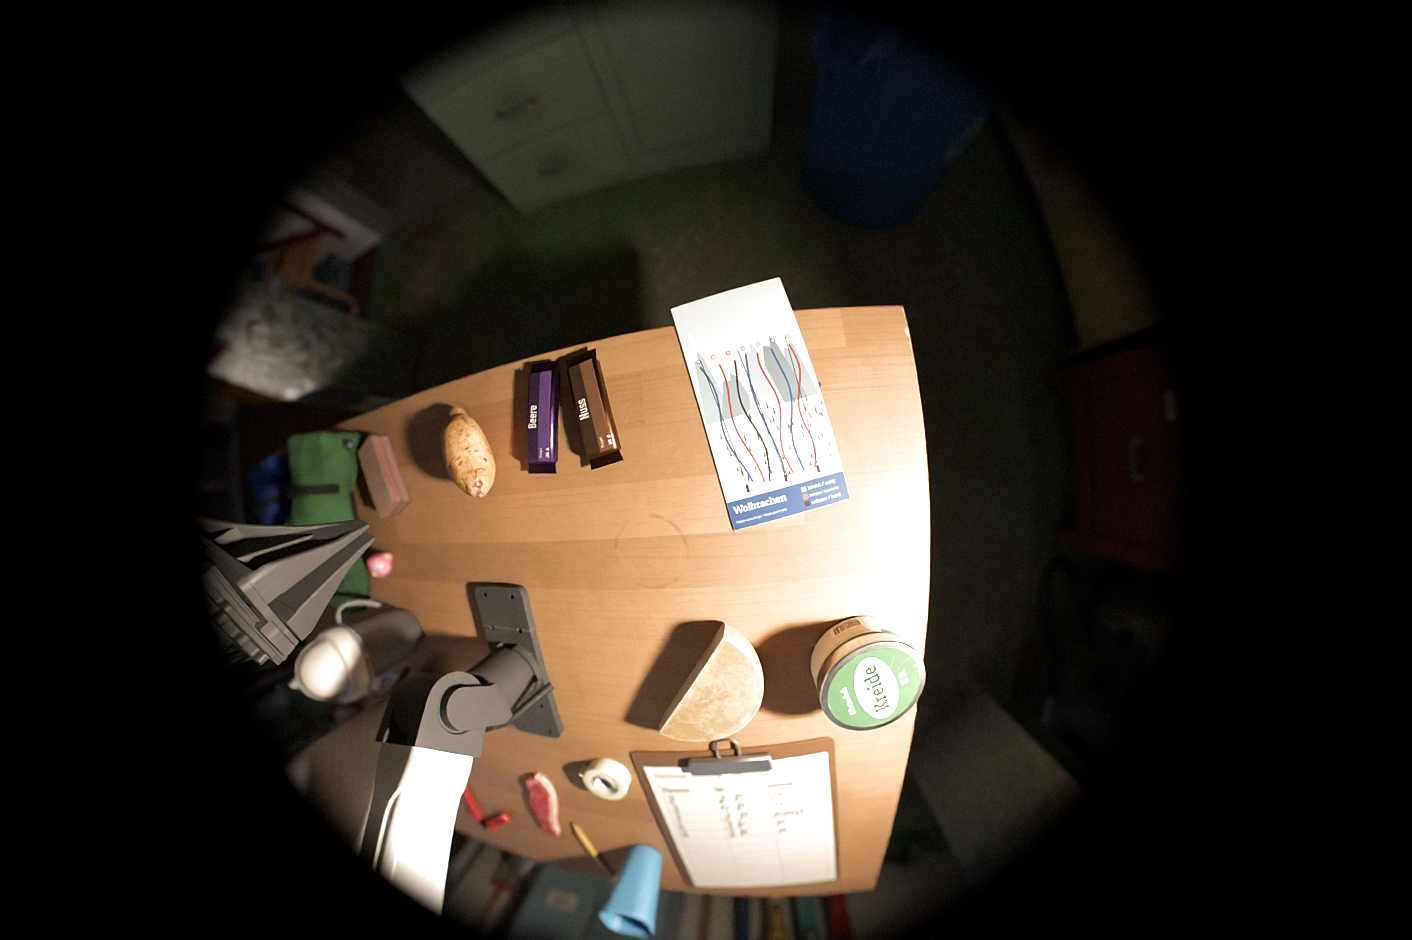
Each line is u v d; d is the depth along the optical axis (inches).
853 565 10.18
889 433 9.82
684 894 38.00
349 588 11.96
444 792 5.92
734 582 10.78
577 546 11.55
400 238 47.92
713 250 39.23
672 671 11.27
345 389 34.60
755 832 11.01
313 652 8.06
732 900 36.99
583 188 40.43
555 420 11.10
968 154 32.02
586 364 10.61
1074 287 26.93
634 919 8.97
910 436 9.71
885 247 35.76
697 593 10.98
